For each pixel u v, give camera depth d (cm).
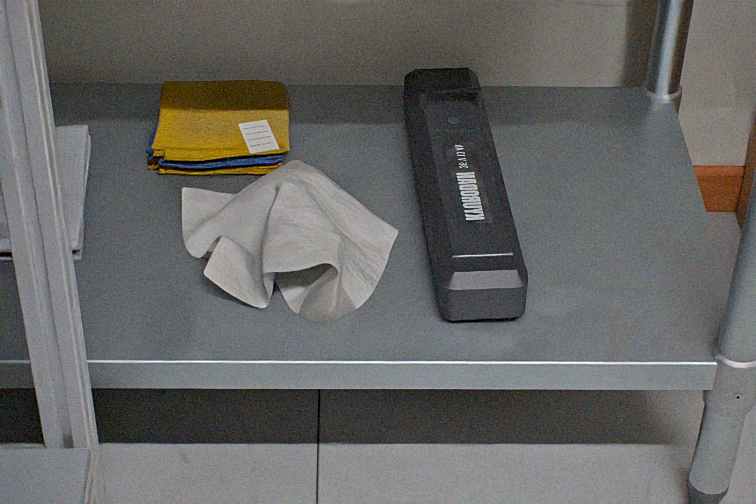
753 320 141.0
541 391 173.7
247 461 164.4
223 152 165.5
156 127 170.7
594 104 179.9
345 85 182.0
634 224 162.1
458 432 168.4
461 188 155.6
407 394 172.9
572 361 145.4
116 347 145.7
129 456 164.7
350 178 167.5
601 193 166.3
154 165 168.2
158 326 148.2
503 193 156.8
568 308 151.4
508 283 146.0
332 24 183.0
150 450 165.4
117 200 163.7
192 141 166.6
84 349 131.2
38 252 121.2
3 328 147.5
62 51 184.7
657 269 156.4
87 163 165.8
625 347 147.1
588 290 153.6
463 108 167.0
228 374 145.5
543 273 155.5
